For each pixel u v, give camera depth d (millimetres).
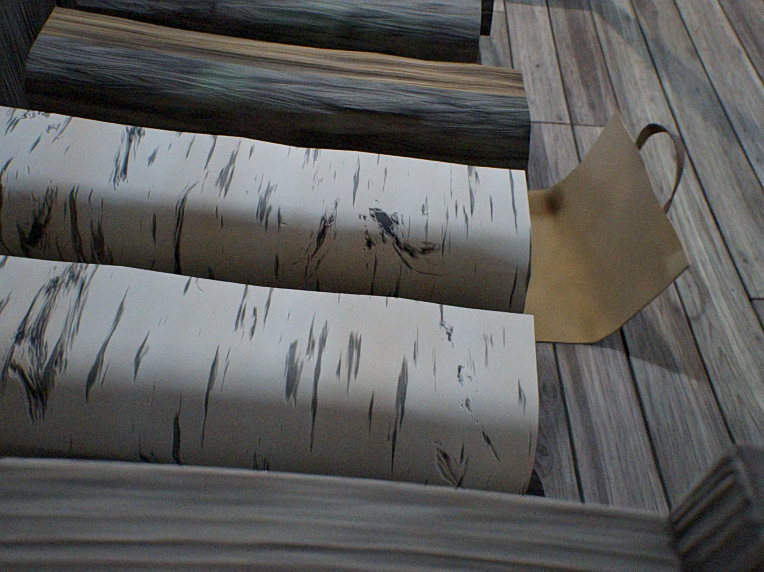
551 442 1271
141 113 507
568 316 1474
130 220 419
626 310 1385
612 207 1520
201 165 441
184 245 424
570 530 161
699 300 1540
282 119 504
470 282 426
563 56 2202
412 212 427
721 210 1750
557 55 2213
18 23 627
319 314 367
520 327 372
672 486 1236
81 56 508
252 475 163
